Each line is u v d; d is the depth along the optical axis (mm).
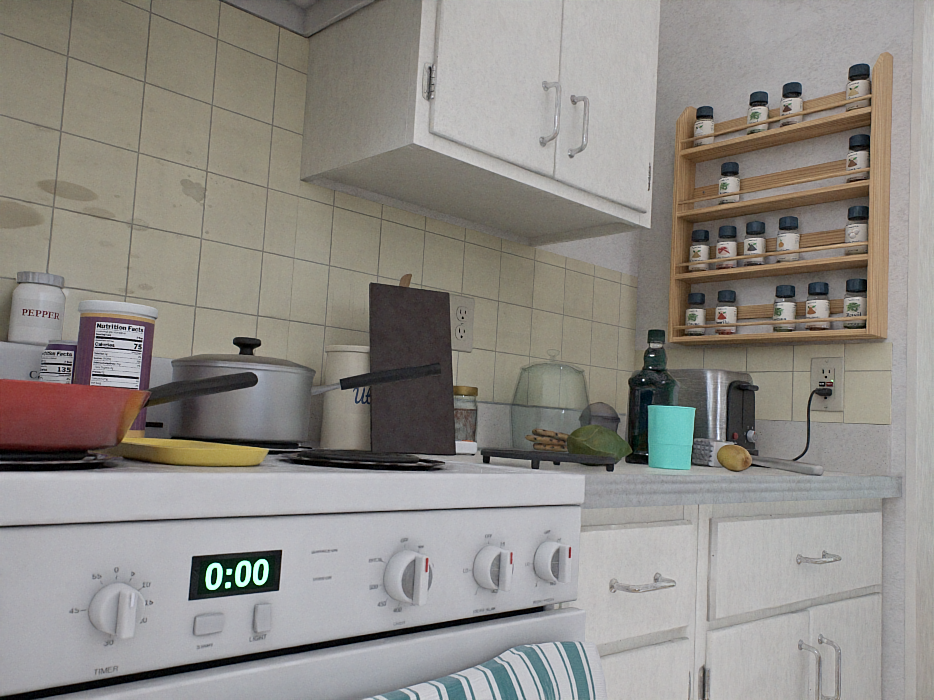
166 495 589
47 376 989
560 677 794
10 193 1122
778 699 1311
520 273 1818
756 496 1233
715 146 1923
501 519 828
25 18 1141
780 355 1832
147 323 970
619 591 1033
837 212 1780
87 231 1189
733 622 1247
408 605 743
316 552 678
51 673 539
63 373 988
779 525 1329
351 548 702
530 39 1379
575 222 1687
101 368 937
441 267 1657
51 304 1082
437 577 768
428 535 761
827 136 1813
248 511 633
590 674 829
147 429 1159
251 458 753
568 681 800
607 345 2029
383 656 705
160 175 1264
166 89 1274
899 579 1622
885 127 1695
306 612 670
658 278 2088
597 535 1006
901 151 1700
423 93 1227
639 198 1587
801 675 1368
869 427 1670
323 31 1425
